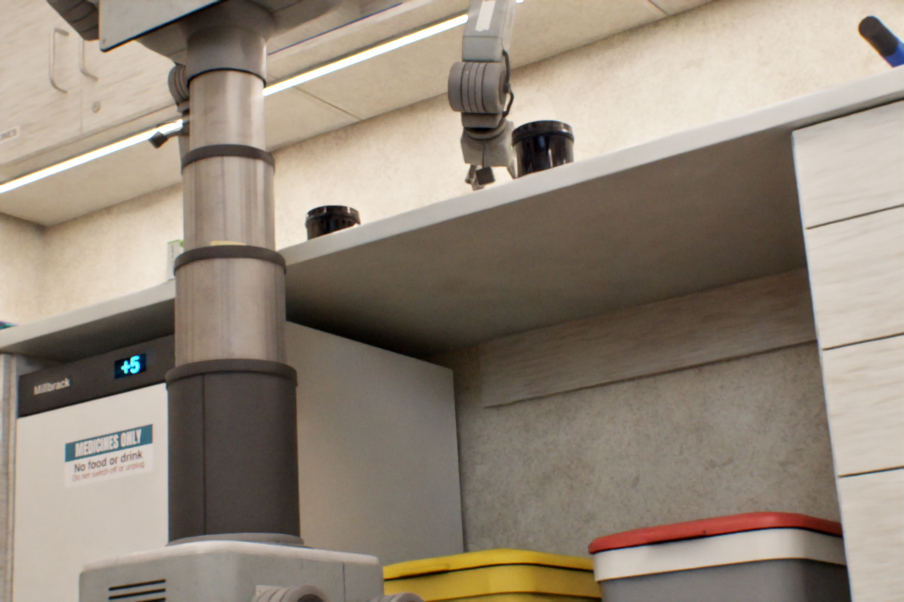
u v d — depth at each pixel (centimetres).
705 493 244.4
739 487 241.3
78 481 244.1
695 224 217.3
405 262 226.3
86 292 339.1
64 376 251.3
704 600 188.0
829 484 233.1
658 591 191.7
